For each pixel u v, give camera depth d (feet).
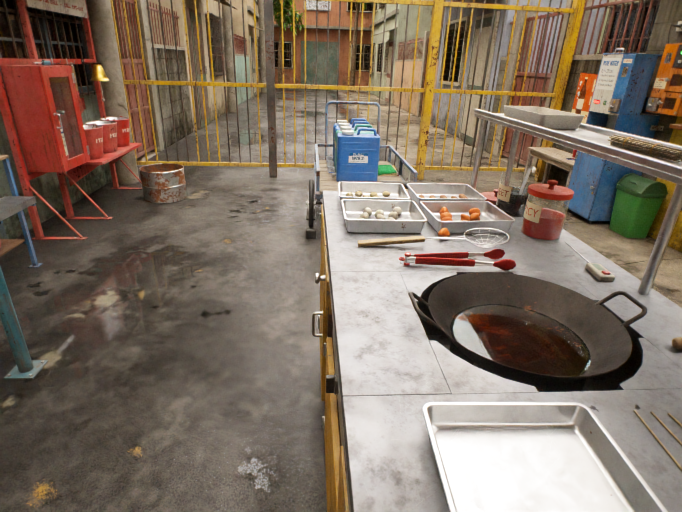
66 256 9.578
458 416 1.879
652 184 11.059
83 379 5.956
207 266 9.346
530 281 3.215
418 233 4.078
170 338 6.904
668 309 2.904
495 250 3.543
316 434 5.215
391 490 1.601
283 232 11.347
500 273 3.277
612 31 20.334
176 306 7.800
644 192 11.140
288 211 12.948
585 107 14.806
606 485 1.629
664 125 11.484
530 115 3.939
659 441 1.837
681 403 2.069
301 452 4.966
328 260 3.608
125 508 4.266
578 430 1.872
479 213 4.486
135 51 18.168
